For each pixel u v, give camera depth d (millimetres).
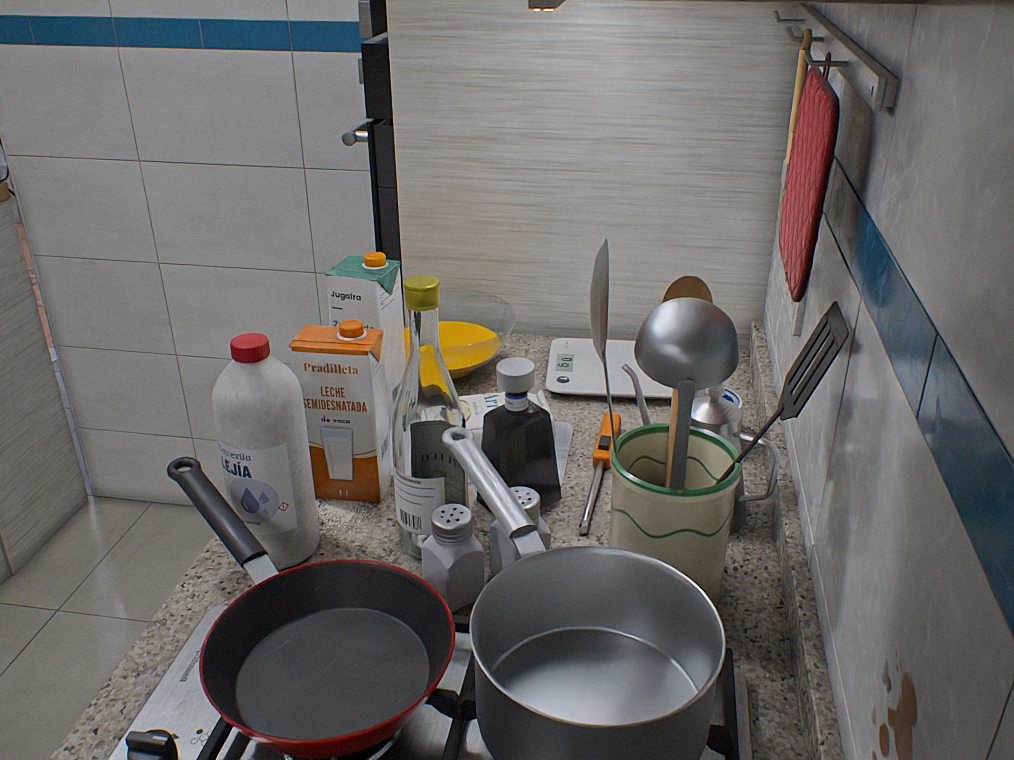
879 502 633
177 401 2404
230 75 1974
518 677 738
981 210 477
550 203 1345
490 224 1376
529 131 1301
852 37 854
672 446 892
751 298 1359
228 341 2290
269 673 743
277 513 903
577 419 1211
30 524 2349
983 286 466
